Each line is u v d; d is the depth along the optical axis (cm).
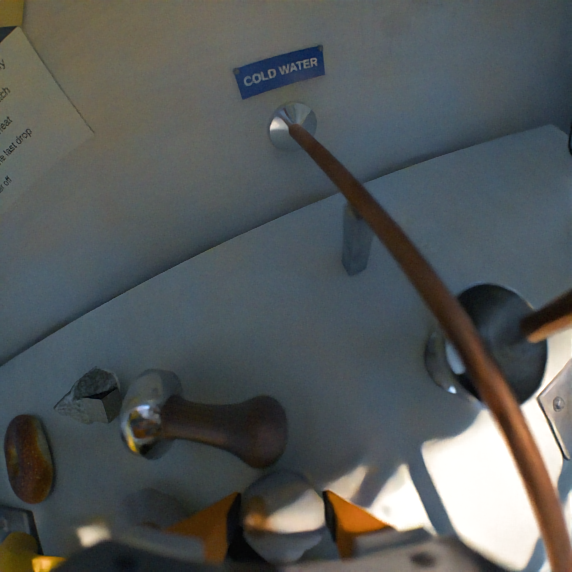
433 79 16.5
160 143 14.1
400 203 20.5
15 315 18.4
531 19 10.4
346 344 15.5
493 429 10.7
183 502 11.8
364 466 11.6
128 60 9.1
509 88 18.8
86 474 13.0
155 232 20.1
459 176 21.0
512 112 22.5
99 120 10.9
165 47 9.4
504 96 19.8
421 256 9.3
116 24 7.2
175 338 18.0
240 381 15.6
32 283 17.0
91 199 14.7
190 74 11.3
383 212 10.7
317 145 14.2
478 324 12.1
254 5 9.1
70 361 18.8
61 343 20.1
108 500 11.9
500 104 20.8
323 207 21.8
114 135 12.2
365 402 13.5
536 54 14.4
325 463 12.2
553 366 11.1
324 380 14.7
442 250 17.4
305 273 18.8
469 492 9.2
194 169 16.9
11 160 9.1
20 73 6.0
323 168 13.7
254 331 17.2
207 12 8.7
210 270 20.6
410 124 20.5
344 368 14.8
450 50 14.1
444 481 10.0
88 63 8.1
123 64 9.1
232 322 17.9
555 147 21.2
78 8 5.4
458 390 8.8
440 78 16.5
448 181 20.8
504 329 10.9
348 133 19.3
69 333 20.5
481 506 8.5
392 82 16.0
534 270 14.7
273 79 13.4
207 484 12.4
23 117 7.9
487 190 19.5
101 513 11.3
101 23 6.7
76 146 11.2
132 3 6.7
